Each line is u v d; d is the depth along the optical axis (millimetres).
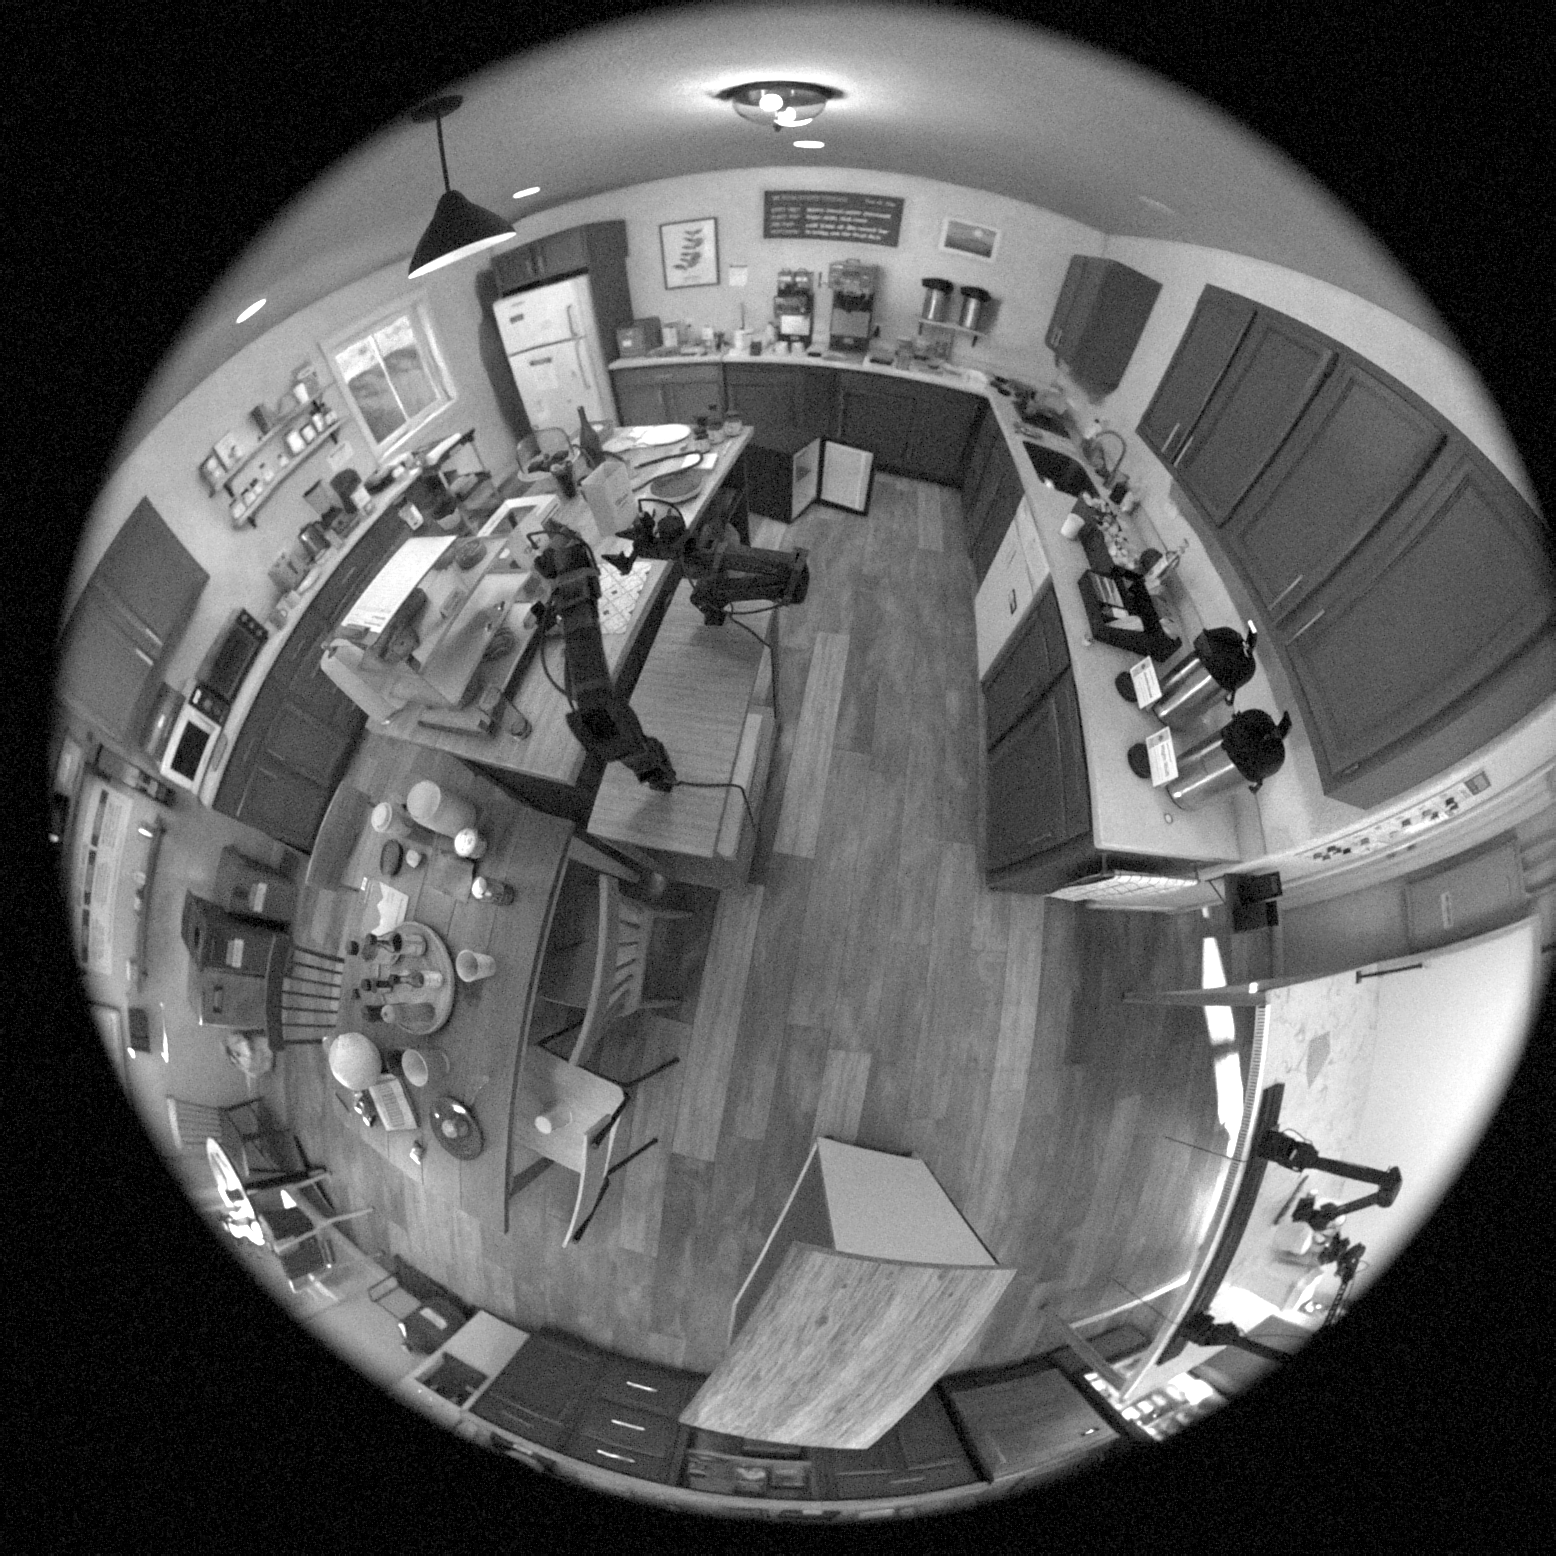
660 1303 824
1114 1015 1509
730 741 1024
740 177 1164
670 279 1941
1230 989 1333
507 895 907
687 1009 1487
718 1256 1000
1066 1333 544
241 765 921
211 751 765
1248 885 911
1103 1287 788
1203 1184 1005
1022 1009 1536
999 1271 506
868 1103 1364
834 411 2585
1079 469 1870
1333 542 430
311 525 1177
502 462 2876
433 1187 519
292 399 660
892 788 1929
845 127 486
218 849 901
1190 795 905
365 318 801
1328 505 416
